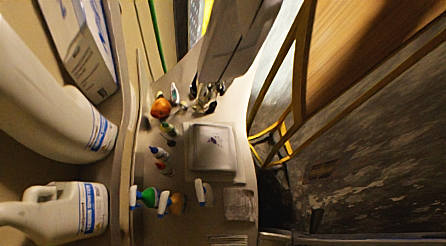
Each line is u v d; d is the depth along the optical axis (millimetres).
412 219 1020
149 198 684
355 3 508
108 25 324
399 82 974
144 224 884
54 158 275
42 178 306
